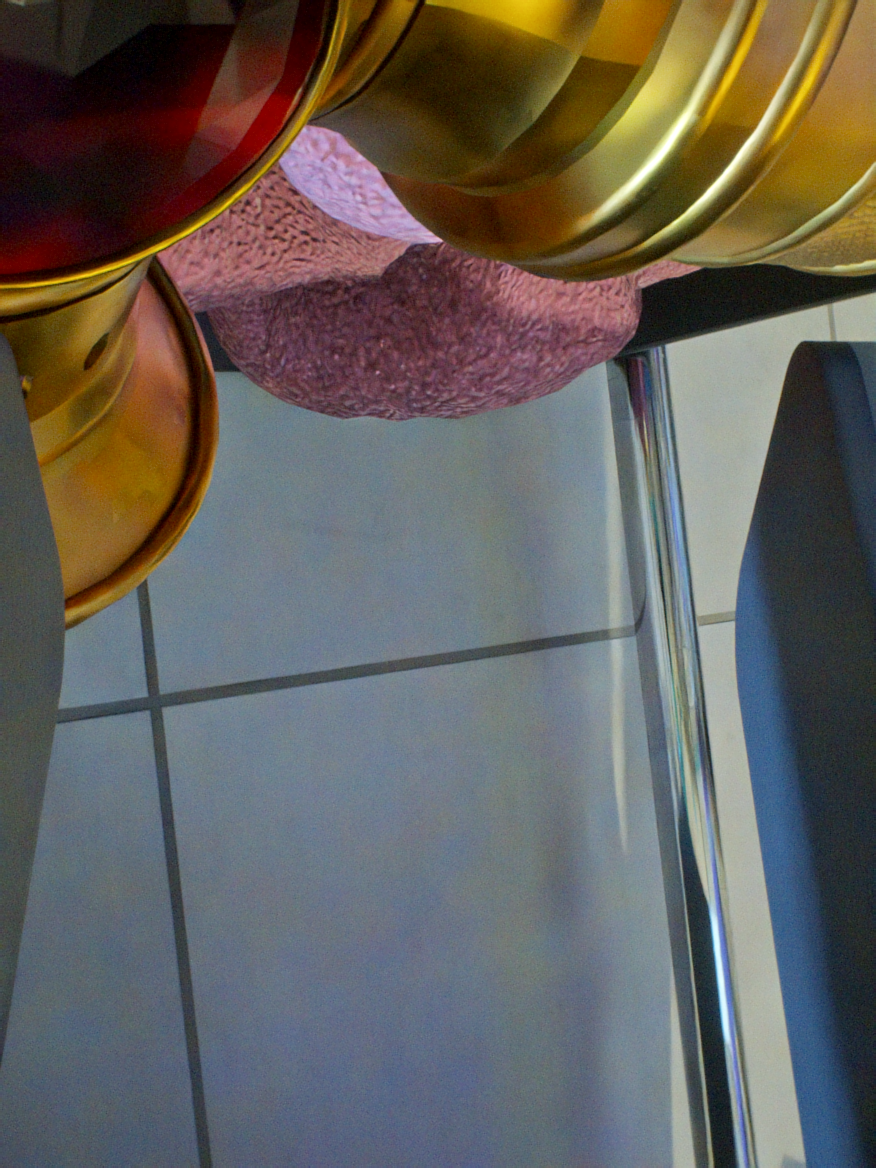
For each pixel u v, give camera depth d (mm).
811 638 71
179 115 96
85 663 440
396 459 508
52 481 128
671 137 122
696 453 590
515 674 531
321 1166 473
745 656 85
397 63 117
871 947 62
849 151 133
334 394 323
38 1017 424
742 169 125
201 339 152
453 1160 502
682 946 502
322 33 98
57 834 431
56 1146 425
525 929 526
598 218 129
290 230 277
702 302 466
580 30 117
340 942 483
